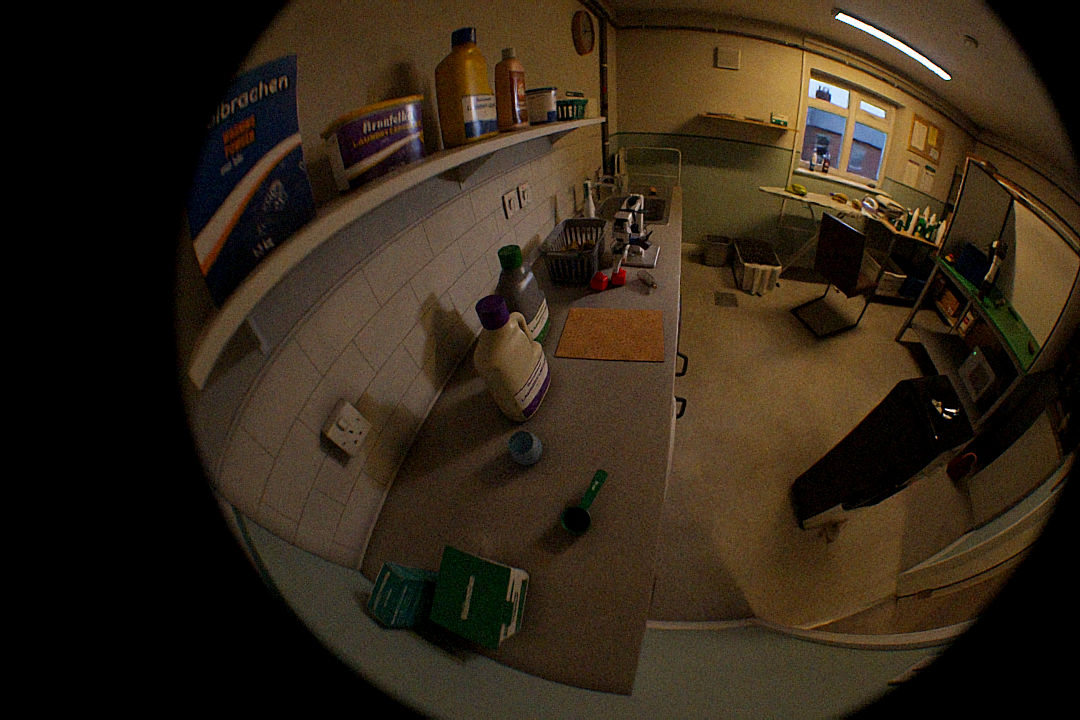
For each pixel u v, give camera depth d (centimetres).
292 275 22.5
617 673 17.9
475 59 38.1
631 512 44.7
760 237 281.5
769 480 122.1
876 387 160.2
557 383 68.7
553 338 81.1
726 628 57.1
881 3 47.2
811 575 76.0
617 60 192.1
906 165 188.9
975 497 59.9
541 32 78.6
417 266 54.3
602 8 120.9
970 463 76.2
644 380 69.9
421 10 26.6
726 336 208.1
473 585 22.7
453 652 13.0
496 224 85.7
